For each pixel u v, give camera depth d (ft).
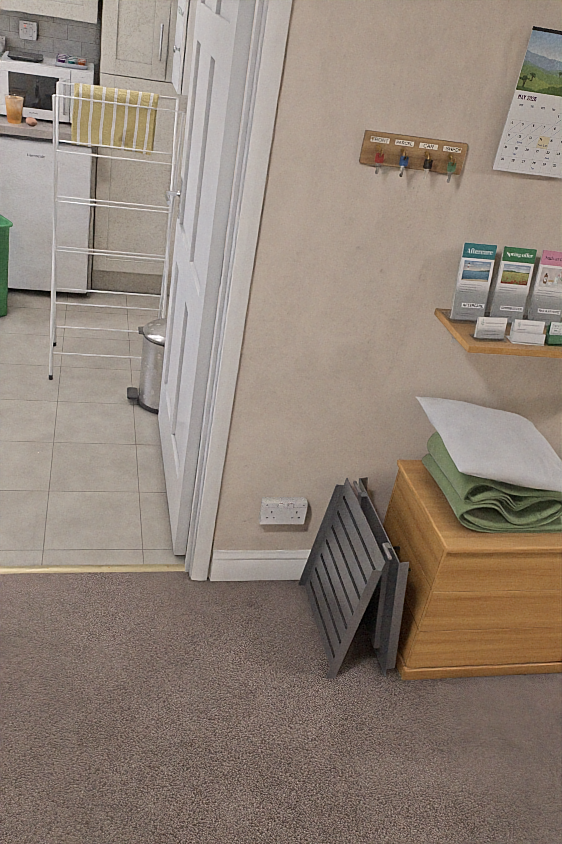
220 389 7.378
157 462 10.385
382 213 6.818
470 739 7.310
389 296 7.254
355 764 6.881
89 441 10.557
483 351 6.782
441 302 7.393
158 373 11.112
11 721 6.709
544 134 6.644
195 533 8.278
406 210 6.846
